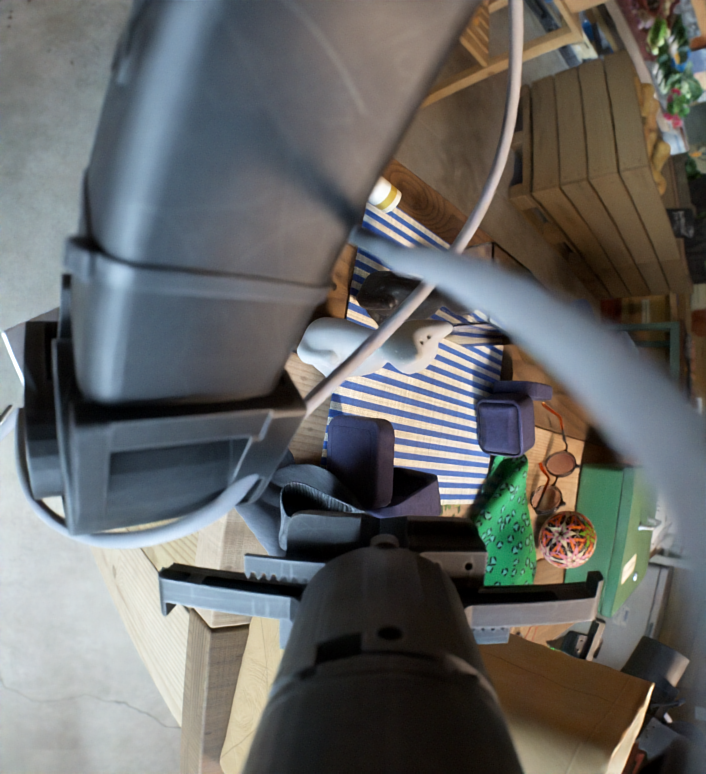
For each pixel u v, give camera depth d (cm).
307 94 5.8
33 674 78.7
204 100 5.1
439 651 8.0
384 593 10.2
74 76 84.6
